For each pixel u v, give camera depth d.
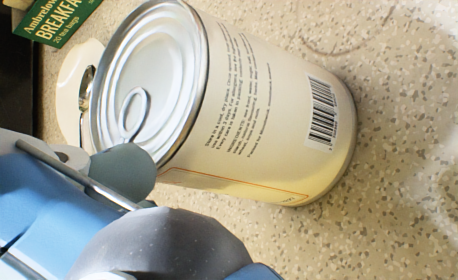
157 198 0.414
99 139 0.273
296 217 0.318
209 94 0.226
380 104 0.294
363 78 0.305
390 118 0.288
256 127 0.247
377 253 0.277
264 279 0.094
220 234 0.099
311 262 0.304
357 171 0.295
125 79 0.267
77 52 0.525
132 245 0.092
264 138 0.253
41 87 0.600
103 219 0.105
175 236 0.094
